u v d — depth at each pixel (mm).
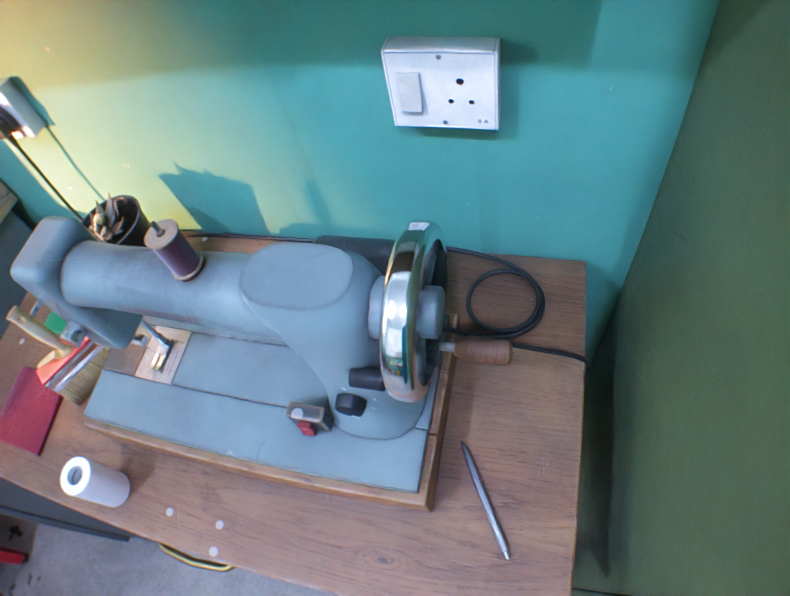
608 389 703
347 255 321
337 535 470
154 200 671
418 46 397
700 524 298
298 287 309
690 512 320
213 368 507
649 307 518
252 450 454
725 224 321
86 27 419
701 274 364
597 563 598
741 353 278
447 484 496
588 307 747
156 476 508
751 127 281
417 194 588
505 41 402
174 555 521
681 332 401
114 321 410
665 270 468
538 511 474
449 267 651
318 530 474
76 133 562
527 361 569
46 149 596
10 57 454
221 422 471
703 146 373
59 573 1066
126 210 580
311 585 442
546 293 619
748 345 270
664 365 440
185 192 645
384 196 599
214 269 329
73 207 718
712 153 352
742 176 295
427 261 350
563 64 412
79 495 429
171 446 471
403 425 450
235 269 327
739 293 290
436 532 469
